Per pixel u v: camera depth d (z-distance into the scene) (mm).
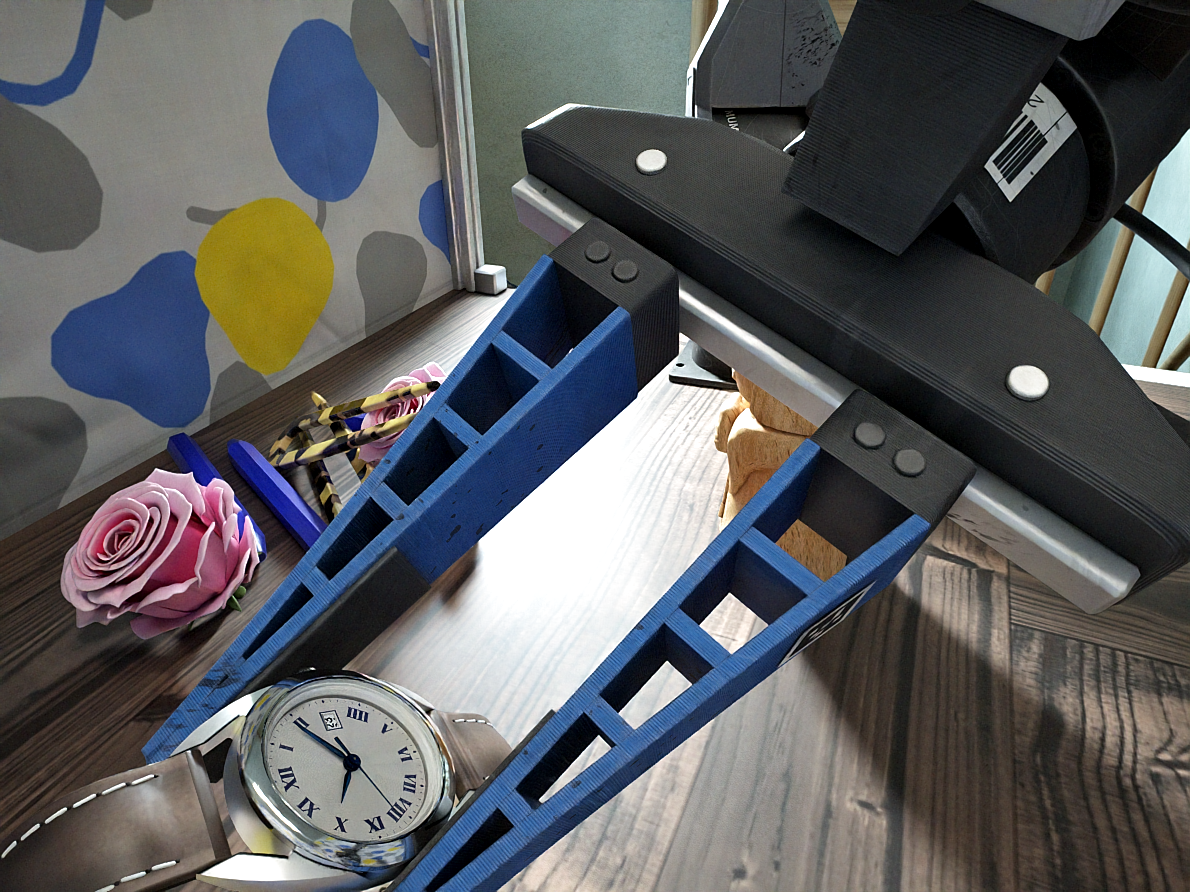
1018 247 127
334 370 488
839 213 121
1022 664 272
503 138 1227
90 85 334
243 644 112
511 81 1178
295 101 437
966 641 282
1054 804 225
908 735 247
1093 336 115
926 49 109
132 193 361
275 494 346
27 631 289
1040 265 135
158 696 262
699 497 363
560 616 295
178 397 406
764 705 257
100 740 247
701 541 334
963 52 106
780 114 406
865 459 111
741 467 292
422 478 130
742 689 113
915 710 255
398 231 544
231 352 431
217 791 231
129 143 355
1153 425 107
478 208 596
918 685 264
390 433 320
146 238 371
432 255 586
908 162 114
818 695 261
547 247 1285
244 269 428
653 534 339
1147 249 2595
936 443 111
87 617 268
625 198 139
